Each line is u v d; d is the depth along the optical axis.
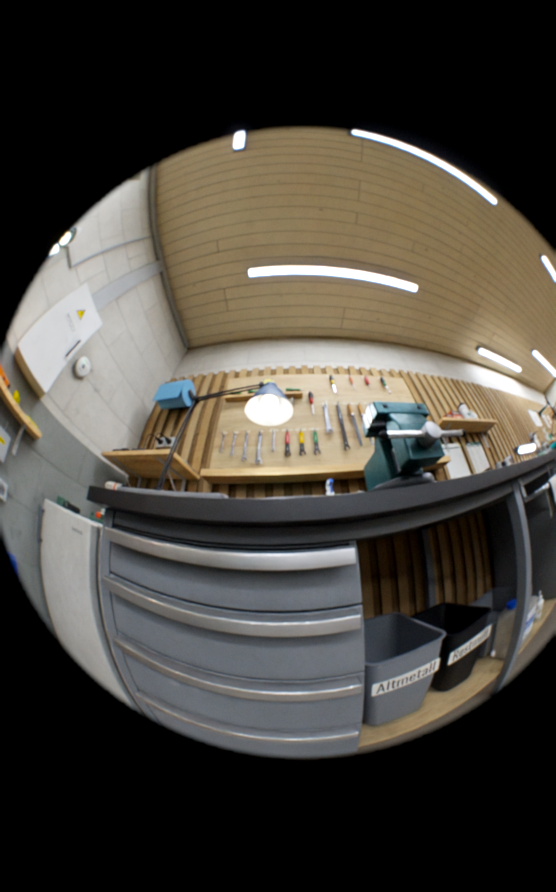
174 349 1.468
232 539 0.278
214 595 0.222
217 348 1.703
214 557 0.228
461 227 0.496
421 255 0.949
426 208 0.480
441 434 0.261
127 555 0.227
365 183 0.414
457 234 0.594
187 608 0.187
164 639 0.152
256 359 1.583
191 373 1.500
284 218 0.774
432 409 1.277
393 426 0.313
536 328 1.017
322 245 1.005
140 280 0.698
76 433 0.508
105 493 0.243
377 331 1.749
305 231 0.890
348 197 0.577
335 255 1.083
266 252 1.035
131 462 0.748
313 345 1.720
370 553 0.799
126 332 0.794
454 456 1.065
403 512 0.299
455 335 1.648
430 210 0.482
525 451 1.110
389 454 0.356
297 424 1.107
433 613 0.446
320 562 0.233
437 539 0.809
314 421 1.121
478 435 1.176
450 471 1.008
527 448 1.056
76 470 0.497
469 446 1.112
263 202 0.616
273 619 0.197
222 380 1.377
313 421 1.121
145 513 0.240
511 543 0.527
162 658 0.120
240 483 0.930
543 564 0.245
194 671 0.121
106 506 0.246
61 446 0.400
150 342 1.092
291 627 0.181
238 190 0.463
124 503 0.241
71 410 0.463
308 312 1.574
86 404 0.572
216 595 0.222
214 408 1.228
